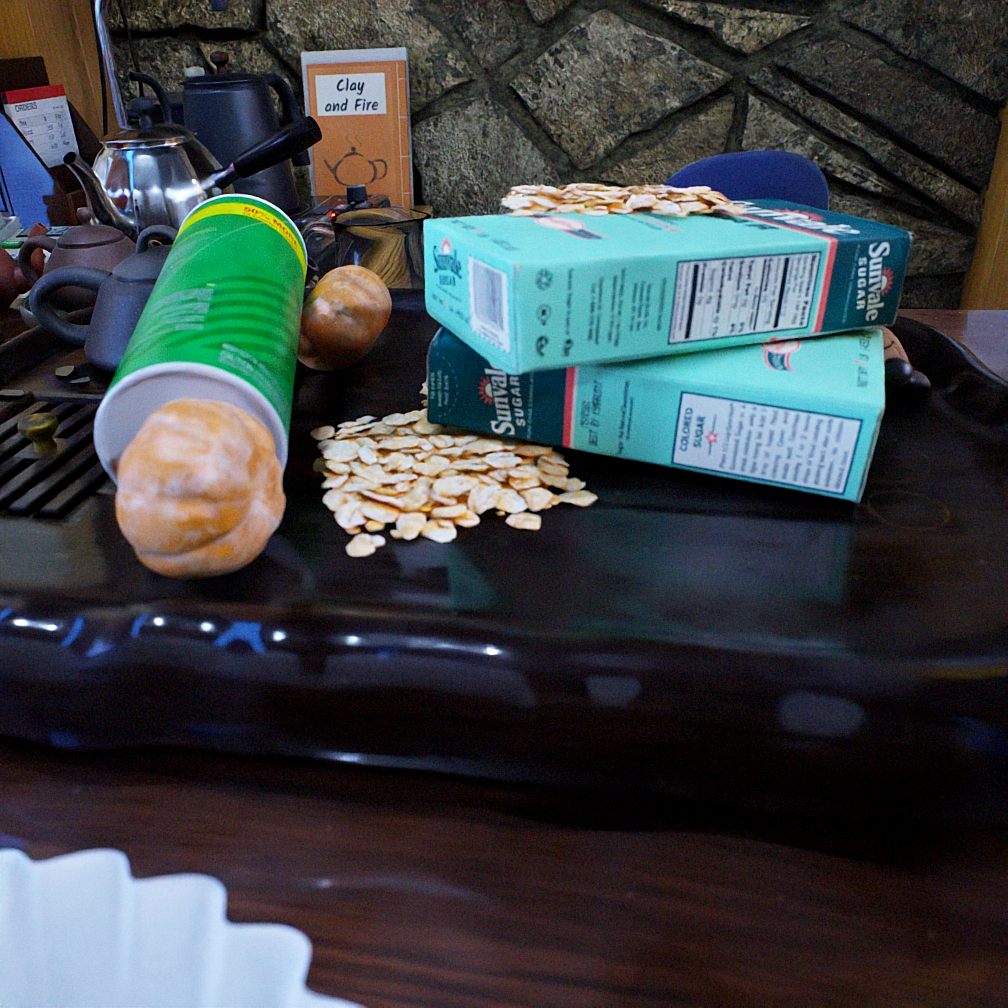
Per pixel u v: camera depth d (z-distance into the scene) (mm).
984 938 211
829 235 322
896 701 210
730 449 315
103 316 452
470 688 230
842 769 215
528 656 229
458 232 316
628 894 227
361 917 224
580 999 203
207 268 347
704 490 328
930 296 1299
